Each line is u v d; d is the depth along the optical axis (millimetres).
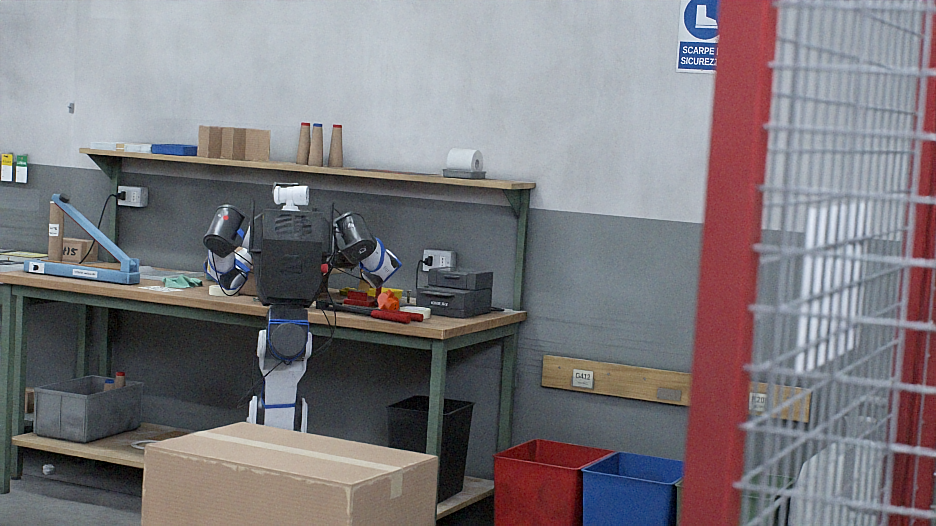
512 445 6363
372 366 6606
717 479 1344
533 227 6271
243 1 6765
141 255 7059
